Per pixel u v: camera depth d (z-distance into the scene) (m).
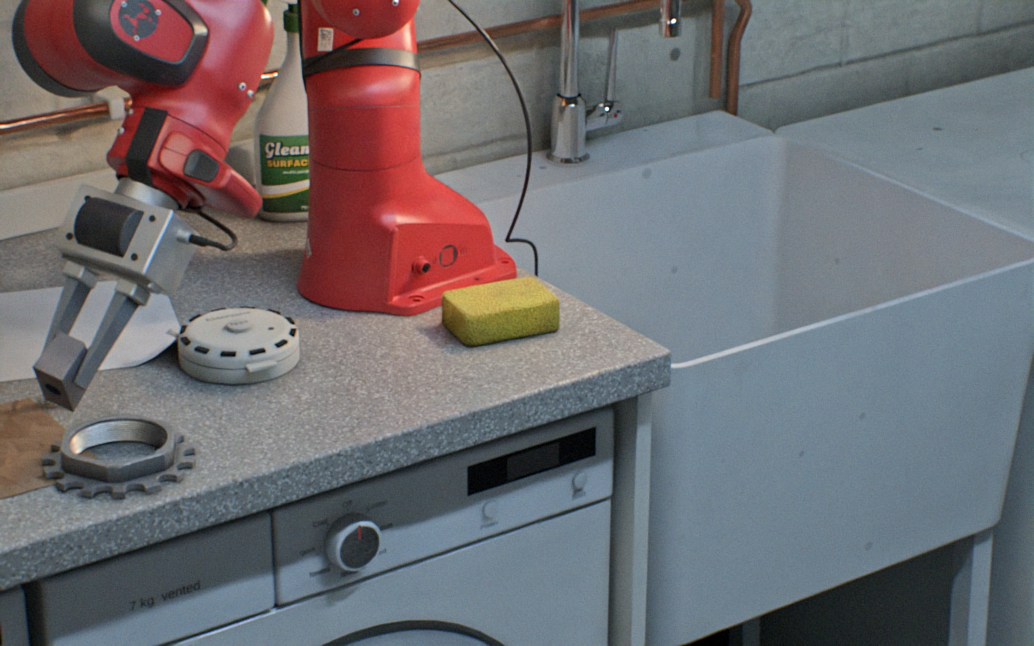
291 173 2.441
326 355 2.155
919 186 2.727
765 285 2.920
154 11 1.825
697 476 2.305
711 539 2.356
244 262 2.364
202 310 2.250
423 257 2.260
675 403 2.250
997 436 2.569
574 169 2.741
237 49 1.875
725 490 2.338
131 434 1.984
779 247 2.895
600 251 2.758
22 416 2.031
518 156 2.783
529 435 2.173
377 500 2.091
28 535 1.836
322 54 2.194
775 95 3.012
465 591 2.198
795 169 2.844
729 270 2.888
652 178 2.772
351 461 1.989
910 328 2.406
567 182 2.700
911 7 3.102
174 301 2.271
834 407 2.385
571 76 2.717
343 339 2.188
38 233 2.436
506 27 2.670
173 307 2.257
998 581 2.762
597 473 2.240
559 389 2.101
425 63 2.673
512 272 2.320
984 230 2.594
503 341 2.185
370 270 2.235
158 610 1.991
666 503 2.306
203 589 2.011
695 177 2.811
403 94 2.194
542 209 2.689
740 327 2.927
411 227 2.236
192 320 2.151
